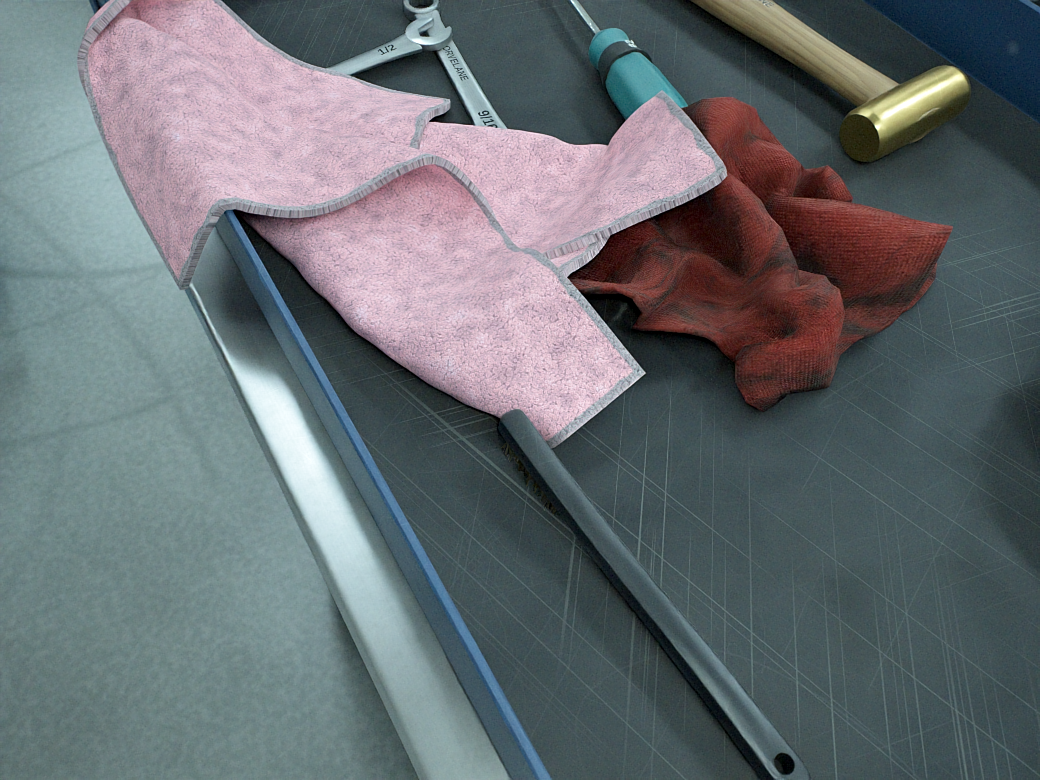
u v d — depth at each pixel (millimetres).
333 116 501
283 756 1091
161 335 1473
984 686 340
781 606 357
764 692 338
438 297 420
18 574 1227
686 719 331
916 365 429
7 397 1397
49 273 1550
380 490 327
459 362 393
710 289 443
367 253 441
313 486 403
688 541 374
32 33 1957
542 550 370
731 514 381
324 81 533
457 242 457
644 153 448
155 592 1212
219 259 485
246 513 1283
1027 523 380
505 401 388
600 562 353
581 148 496
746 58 572
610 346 395
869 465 396
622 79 517
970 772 322
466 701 348
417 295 425
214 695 1133
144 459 1334
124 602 1204
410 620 367
